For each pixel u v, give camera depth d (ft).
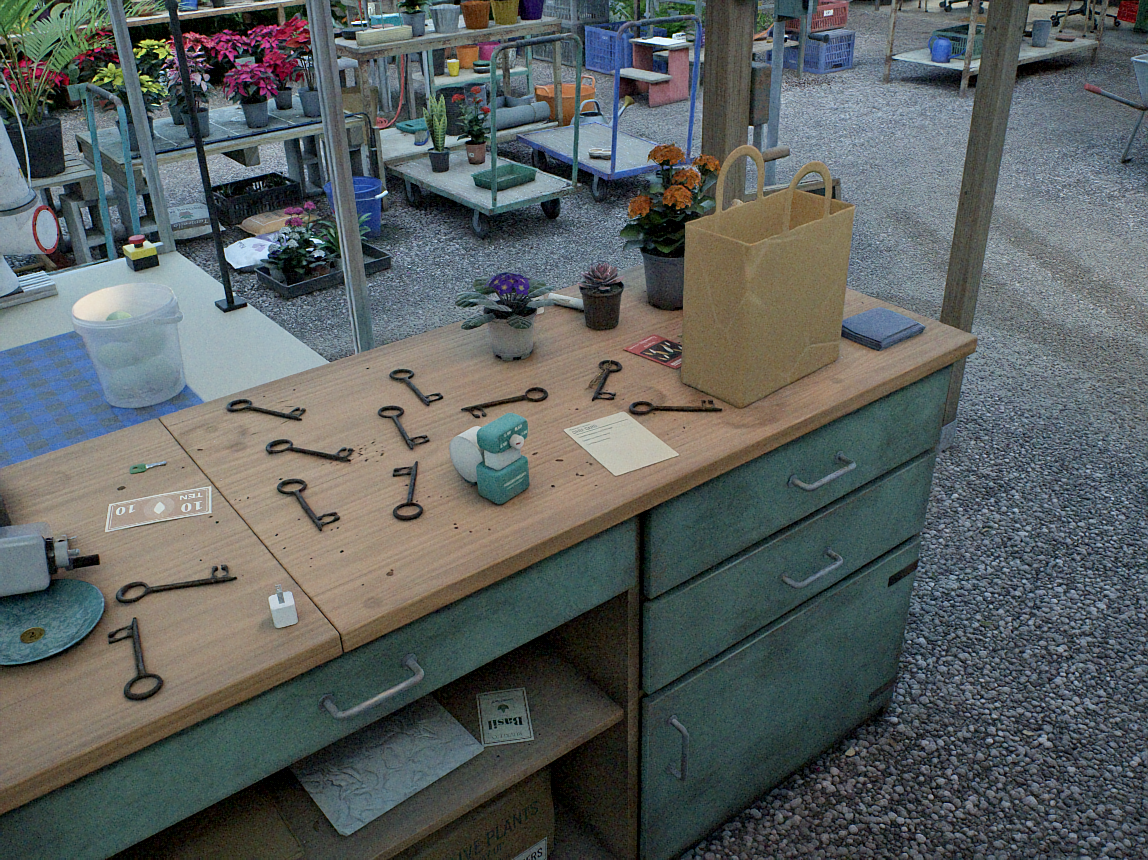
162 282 8.611
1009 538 9.071
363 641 3.789
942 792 6.670
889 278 14.443
